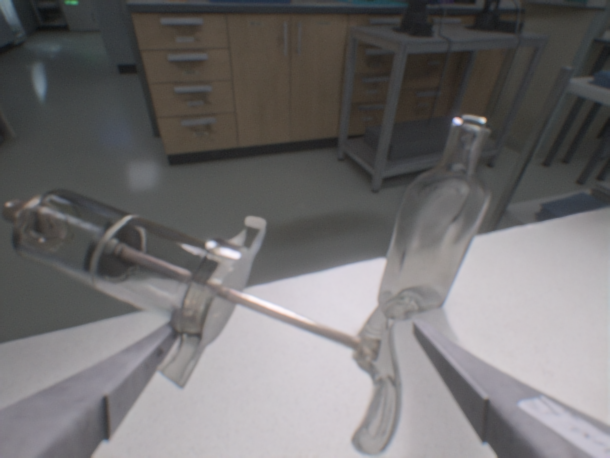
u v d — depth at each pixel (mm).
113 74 3884
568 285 400
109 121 2723
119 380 86
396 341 331
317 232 1651
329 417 272
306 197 1907
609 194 1008
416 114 2453
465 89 2366
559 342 336
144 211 1744
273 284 385
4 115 2292
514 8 2185
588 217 519
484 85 2498
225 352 315
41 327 1172
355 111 2276
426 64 2241
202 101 1919
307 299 369
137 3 1553
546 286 398
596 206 932
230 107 1991
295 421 269
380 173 1896
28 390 281
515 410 76
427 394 290
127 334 327
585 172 2090
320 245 1575
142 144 2395
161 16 1628
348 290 382
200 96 1900
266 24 1795
